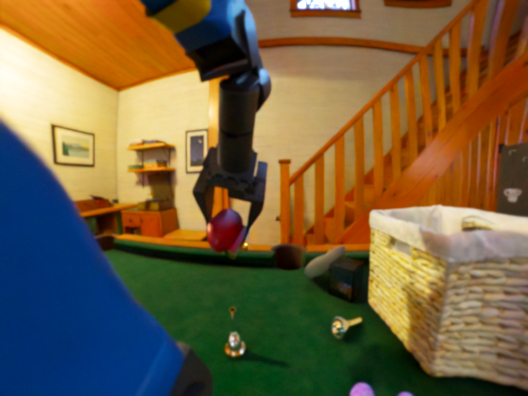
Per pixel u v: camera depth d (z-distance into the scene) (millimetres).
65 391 58
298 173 1721
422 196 1590
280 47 2628
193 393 110
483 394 219
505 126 1438
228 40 179
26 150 51
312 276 554
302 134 2667
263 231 2806
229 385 262
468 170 1521
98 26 1615
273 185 2753
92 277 67
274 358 320
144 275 601
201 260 747
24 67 1762
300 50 2598
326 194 2674
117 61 2215
